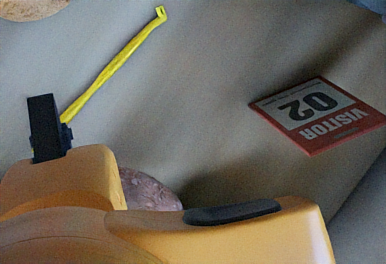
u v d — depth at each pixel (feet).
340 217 2.031
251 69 1.777
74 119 1.675
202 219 0.765
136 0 1.623
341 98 1.715
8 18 1.514
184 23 1.679
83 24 1.604
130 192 1.373
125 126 1.722
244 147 1.849
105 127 1.707
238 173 1.871
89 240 0.675
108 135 1.716
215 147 1.822
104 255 0.654
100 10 1.605
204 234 0.740
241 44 1.745
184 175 1.821
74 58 1.624
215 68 1.745
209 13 1.690
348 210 2.020
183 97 1.745
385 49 1.882
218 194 1.874
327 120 1.647
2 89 1.597
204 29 1.700
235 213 0.801
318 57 1.826
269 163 1.891
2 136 1.634
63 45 1.606
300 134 1.625
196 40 1.704
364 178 2.029
